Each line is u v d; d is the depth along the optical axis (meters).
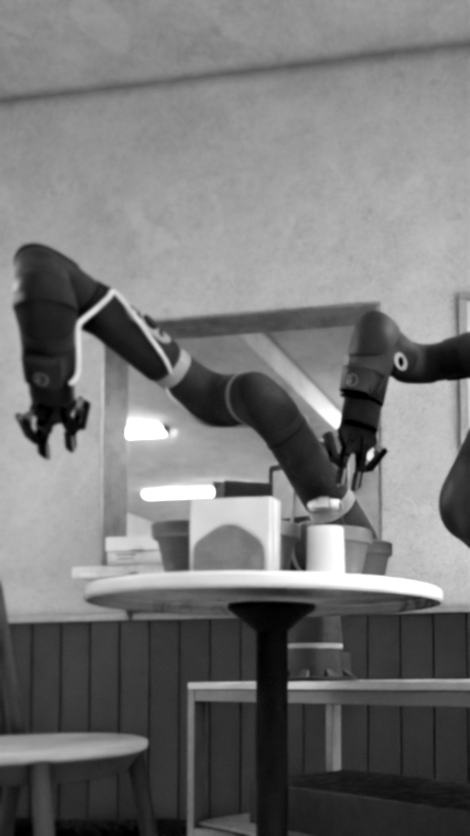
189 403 1.696
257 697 1.419
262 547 1.218
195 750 2.001
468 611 2.705
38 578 2.955
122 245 2.979
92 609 2.918
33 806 1.316
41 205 3.035
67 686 2.902
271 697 1.409
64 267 1.425
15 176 3.058
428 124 2.836
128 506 10.355
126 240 2.978
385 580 1.242
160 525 1.287
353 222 2.856
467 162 2.808
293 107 2.912
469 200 2.800
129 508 10.478
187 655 2.844
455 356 1.662
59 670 2.910
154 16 2.694
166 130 2.978
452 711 2.700
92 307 1.503
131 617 2.871
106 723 2.873
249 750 2.793
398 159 2.844
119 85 3.005
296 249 2.881
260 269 2.896
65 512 2.954
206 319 2.922
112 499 2.988
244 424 1.692
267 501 1.226
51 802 1.330
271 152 2.914
